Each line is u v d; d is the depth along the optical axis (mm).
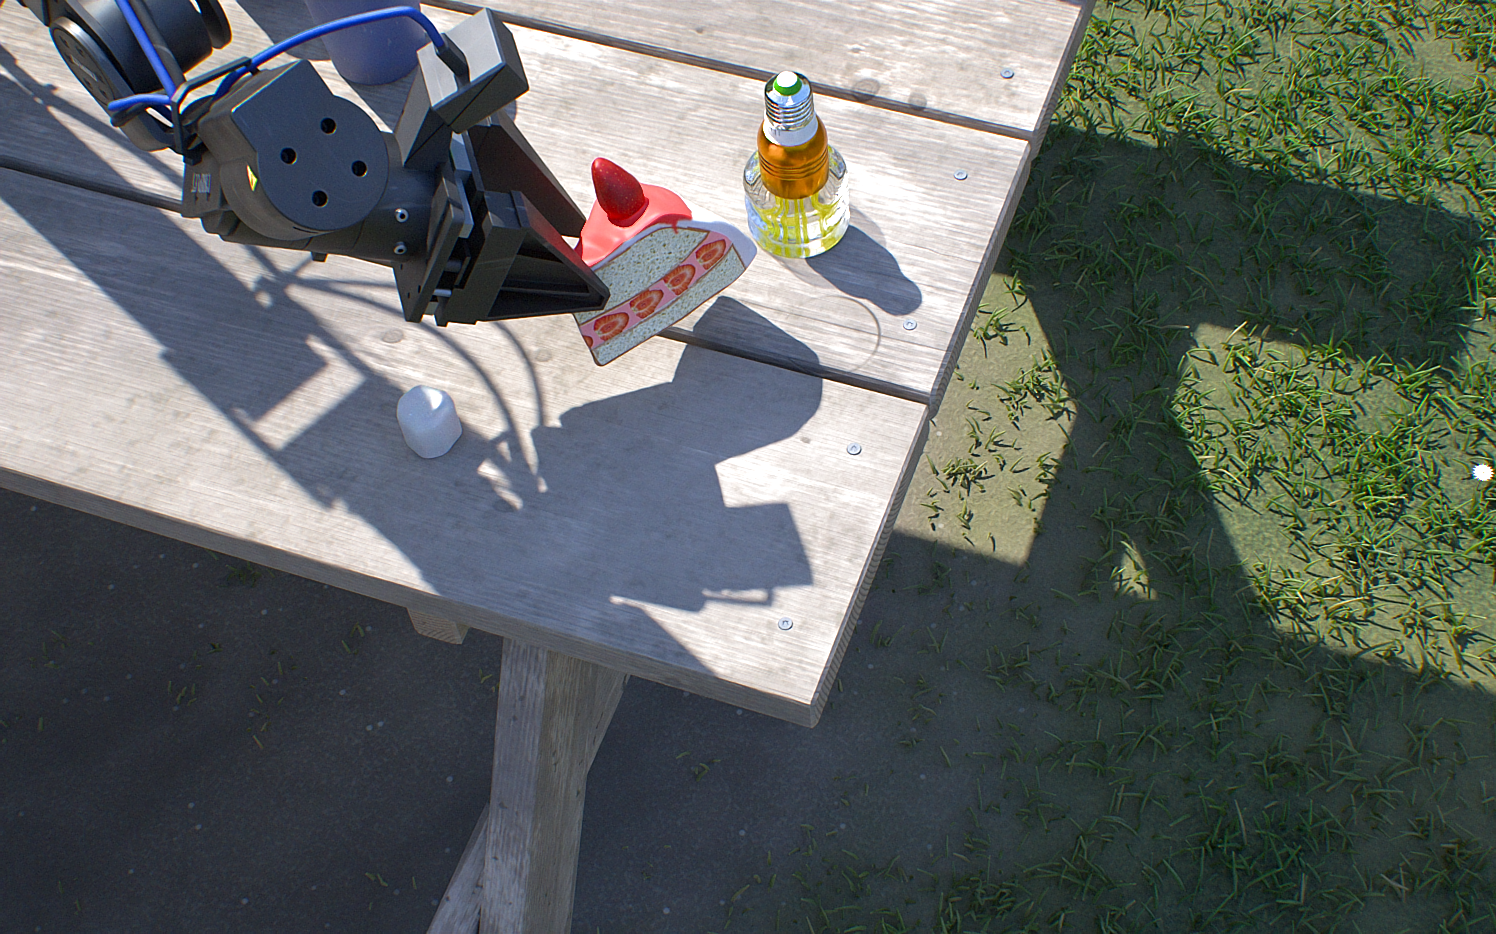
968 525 2071
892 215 1310
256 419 1263
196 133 1084
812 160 1244
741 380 1255
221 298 1311
